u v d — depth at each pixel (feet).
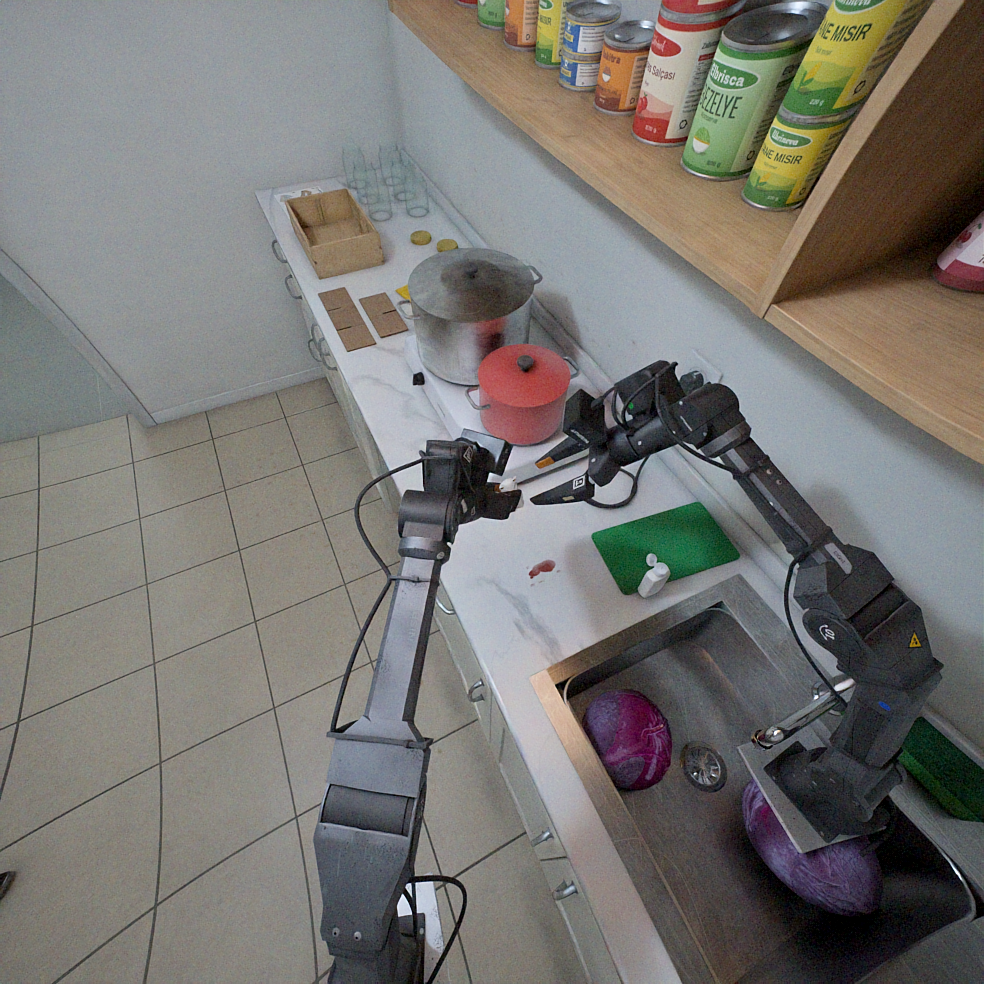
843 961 2.487
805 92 1.913
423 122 5.915
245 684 5.818
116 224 6.152
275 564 6.694
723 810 3.070
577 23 2.751
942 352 1.627
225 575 6.607
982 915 2.556
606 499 3.707
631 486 3.776
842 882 2.559
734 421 1.916
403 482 3.798
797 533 1.813
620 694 3.049
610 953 2.370
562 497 2.356
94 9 5.242
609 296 3.875
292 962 4.577
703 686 3.468
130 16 5.301
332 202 5.804
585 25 2.739
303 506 7.230
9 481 7.485
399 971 1.804
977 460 1.451
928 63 1.355
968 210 1.900
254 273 7.115
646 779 2.823
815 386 2.624
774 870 2.726
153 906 4.821
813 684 2.952
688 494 3.734
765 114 2.146
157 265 6.579
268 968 4.573
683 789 3.124
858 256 1.811
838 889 2.569
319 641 6.095
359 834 1.422
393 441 4.039
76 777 5.369
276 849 4.961
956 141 1.605
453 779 5.266
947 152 1.622
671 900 2.413
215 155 6.045
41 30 5.246
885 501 2.526
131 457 7.752
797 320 1.738
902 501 2.459
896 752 2.136
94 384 8.656
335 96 6.119
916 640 1.819
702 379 3.243
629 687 3.459
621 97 2.681
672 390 2.077
